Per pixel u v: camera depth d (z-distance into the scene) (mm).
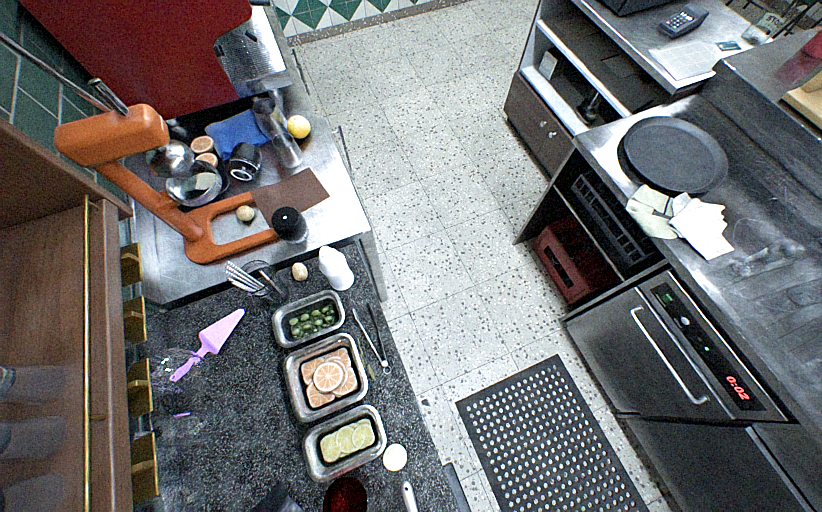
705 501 1210
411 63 2674
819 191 1042
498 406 1603
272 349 857
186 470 746
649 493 1465
